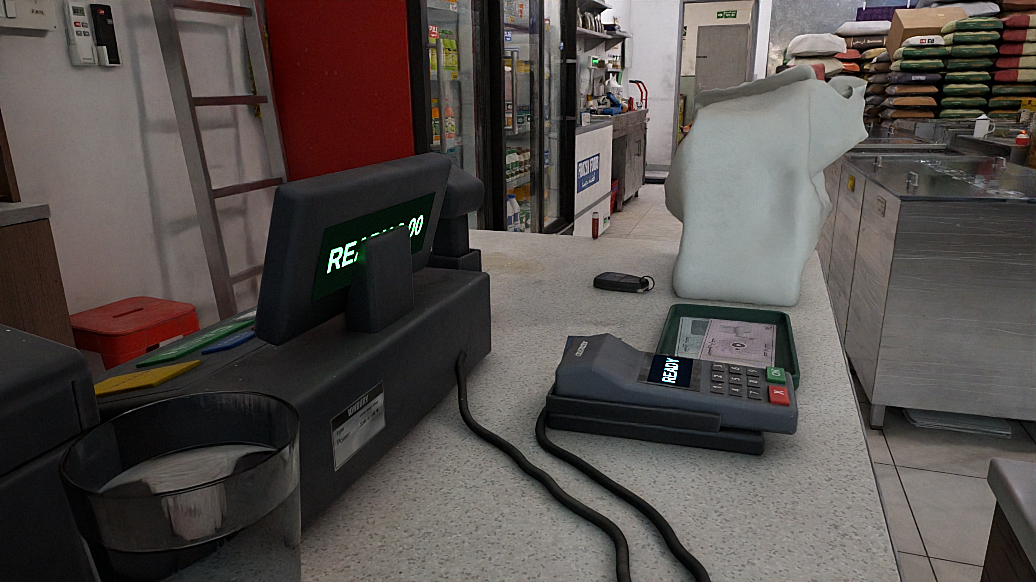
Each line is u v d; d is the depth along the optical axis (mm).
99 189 2000
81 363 334
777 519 413
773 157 794
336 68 2503
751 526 407
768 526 407
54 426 323
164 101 2186
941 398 2287
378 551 389
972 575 1692
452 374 570
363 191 441
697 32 13045
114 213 2052
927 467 2155
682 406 491
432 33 2452
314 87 2553
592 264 990
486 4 2861
